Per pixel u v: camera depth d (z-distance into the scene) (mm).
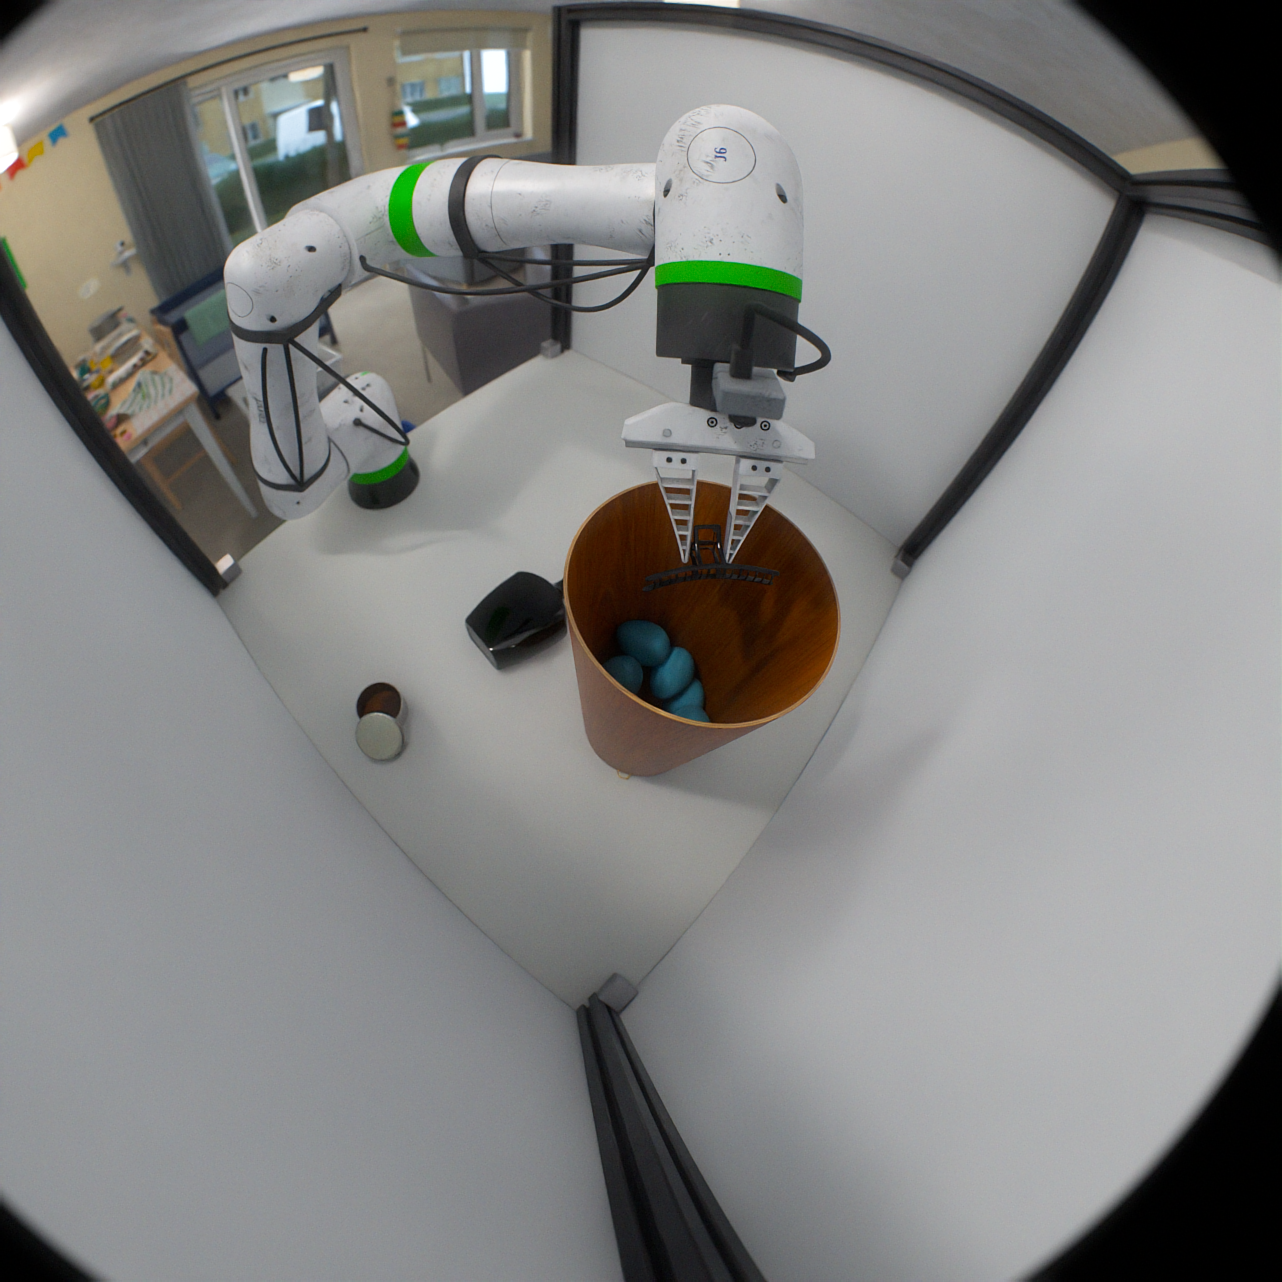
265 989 150
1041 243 325
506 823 675
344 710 749
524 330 1803
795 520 948
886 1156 86
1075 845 129
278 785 408
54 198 972
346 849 435
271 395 489
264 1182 56
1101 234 229
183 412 1432
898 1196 61
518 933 599
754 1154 145
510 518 933
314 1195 62
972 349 541
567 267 1004
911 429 733
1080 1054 52
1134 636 151
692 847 658
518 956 583
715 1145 173
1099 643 186
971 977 138
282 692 759
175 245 1856
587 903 621
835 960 258
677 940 594
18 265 1060
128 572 395
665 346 294
